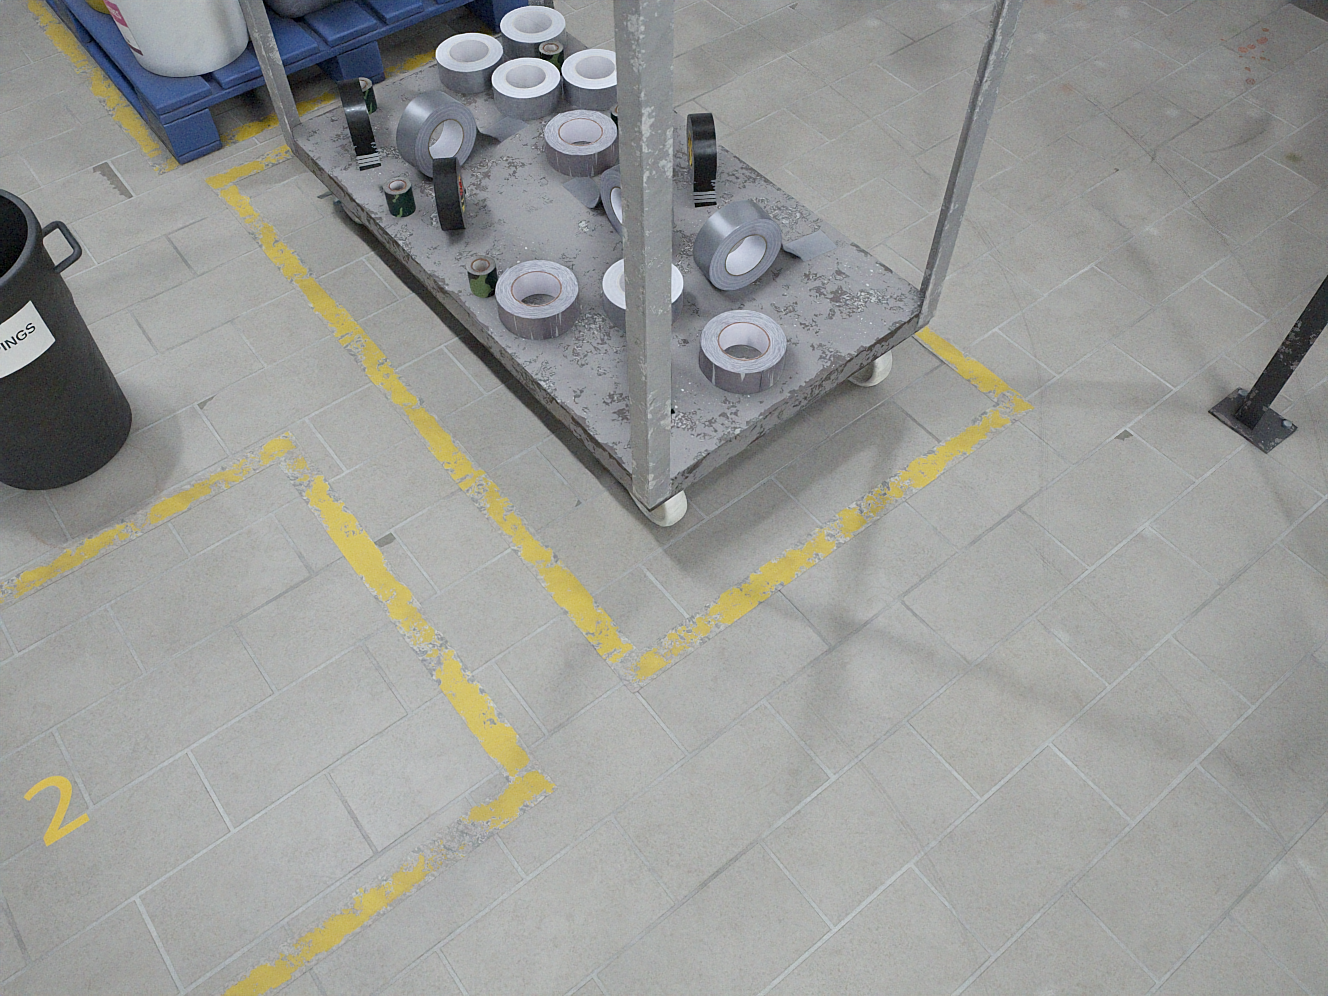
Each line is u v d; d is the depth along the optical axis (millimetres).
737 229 1713
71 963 1400
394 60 2548
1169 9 2672
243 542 1772
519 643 1668
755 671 1639
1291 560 1753
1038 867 1470
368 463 1865
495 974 1392
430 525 1791
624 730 1584
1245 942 1415
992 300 2093
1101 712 1601
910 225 2219
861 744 1572
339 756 1561
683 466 1611
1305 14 2660
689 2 2690
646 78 1031
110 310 2077
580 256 1871
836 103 2453
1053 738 1579
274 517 1802
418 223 1920
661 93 1058
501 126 2079
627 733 1582
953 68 2530
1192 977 1390
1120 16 2655
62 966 1398
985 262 2154
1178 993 1379
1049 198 2265
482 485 1837
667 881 1459
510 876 1463
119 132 2392
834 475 1851
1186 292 2105
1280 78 2508
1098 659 1651
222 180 2296
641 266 1225
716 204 1949
